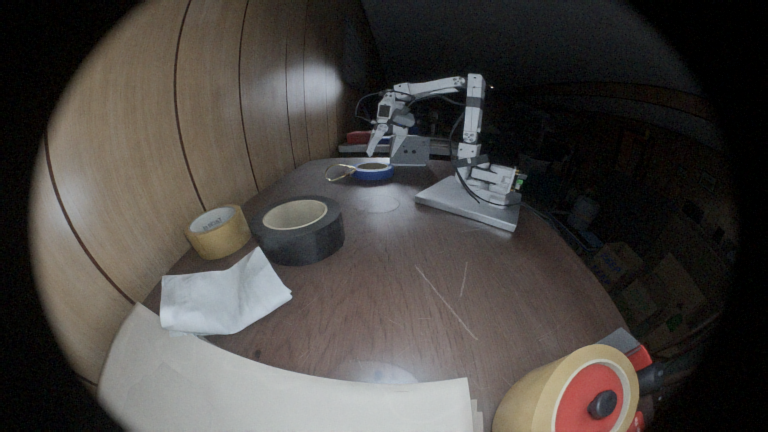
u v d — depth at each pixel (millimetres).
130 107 71
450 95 5225
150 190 153
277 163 519
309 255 208
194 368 69
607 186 1146
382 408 73
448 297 177
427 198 345
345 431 55
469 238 264
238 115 311
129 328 62
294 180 486
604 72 836
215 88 215
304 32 398
